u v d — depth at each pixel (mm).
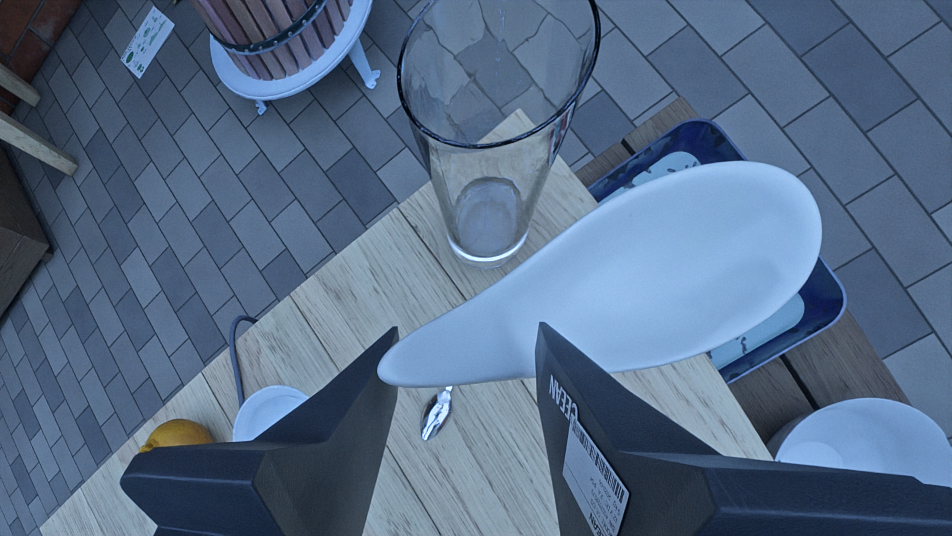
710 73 728
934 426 336
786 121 693
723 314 102
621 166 438
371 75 966
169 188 1250
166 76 1209
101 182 1354
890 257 660
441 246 327
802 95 677
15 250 1354
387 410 113
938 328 645
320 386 380
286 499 69
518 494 328
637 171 454
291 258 1126
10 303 1606
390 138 988
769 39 683
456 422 340
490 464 334
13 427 1678
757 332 436
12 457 1704
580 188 283
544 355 97
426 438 349
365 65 932
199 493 64
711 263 105
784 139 698
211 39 929
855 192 667
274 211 1128
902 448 371
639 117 787
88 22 1306
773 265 93
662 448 61
